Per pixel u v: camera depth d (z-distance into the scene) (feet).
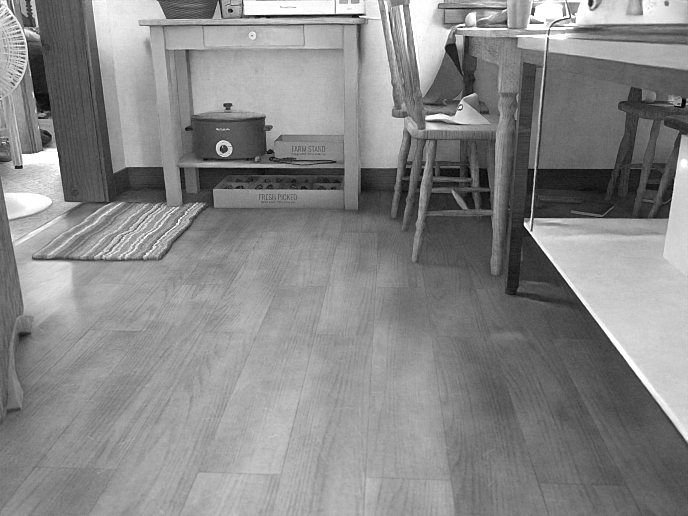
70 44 9.426
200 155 9.795
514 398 4.706
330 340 5.603
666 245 5.202
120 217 9.228
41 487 3.830
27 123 13.990
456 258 7.564
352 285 6.796
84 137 9.849
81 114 9.740
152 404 4.669
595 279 4.819
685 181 4.890
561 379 4.954
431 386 4.872
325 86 10.329
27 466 4.015
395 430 4.344
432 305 6.291
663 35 3.038
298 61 10.232
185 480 3.879
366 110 10.410
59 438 4.288
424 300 6.408
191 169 10.546
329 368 5.142
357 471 3.945
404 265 7.355
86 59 9.481
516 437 4.259
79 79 9.578
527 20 6.132
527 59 5.655
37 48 20.777
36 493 3.781
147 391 4.837
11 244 5.825
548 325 5.850
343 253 7.763
